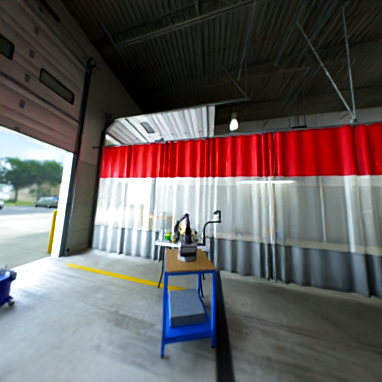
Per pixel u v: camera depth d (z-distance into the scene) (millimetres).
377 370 1020
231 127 5330
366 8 2601
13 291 1697
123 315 1411
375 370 1019
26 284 1843
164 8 2741
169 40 3250
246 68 3861
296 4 2610
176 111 3319
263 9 2693
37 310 1427
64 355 1028
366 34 3007
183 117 3543
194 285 1987
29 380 879
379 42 3113
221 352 1098
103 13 2830
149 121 3783
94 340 1148
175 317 1170
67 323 1293
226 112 5691
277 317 1472
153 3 2679
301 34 3056
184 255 1329
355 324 1426
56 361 988
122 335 1201
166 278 1103
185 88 4581
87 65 3200
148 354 1060
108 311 1454
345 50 3324
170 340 1063
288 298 1791
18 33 2059
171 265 1217
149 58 3706
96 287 1845
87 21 2993
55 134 2572
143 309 1502
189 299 1388
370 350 1165
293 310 1584
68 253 2910
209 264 1271
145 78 4311
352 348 1175
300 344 1190
